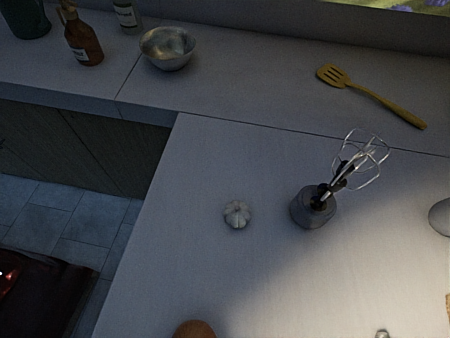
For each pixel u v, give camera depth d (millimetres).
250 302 431
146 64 750
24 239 1363
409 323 422
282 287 445
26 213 1439
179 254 469
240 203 490
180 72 735
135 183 1185
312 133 630
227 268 459
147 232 489
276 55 790
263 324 415
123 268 454
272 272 457
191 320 384
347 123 650
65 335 1131
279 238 490
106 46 790
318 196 438
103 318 413
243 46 809
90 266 1302
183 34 743
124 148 915
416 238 498
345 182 358
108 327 407
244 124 638
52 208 1459
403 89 724
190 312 421
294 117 655
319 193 442
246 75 736
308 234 496
